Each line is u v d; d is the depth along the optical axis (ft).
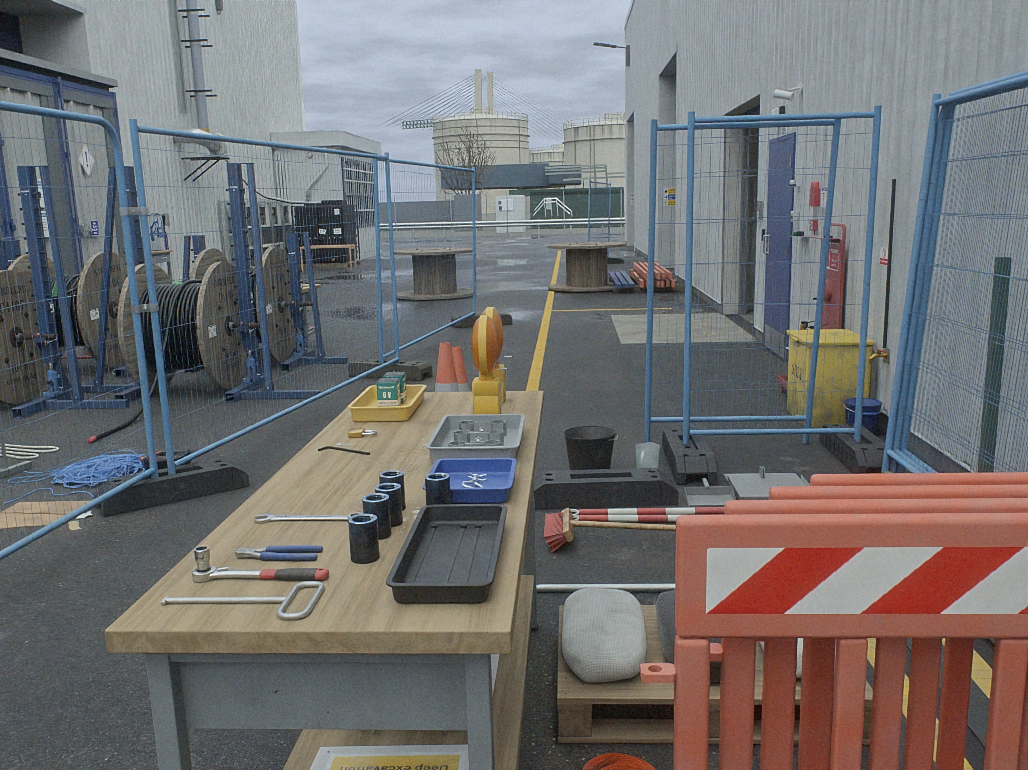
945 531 4.817
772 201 28.706
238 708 4.942
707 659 5.042
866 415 18.364
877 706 5.333
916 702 5.573
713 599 4.967
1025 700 5.300
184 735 4.959
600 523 13.255
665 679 5.076
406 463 7.488
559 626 9.679
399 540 5.761
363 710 4.903
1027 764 5.351
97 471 16.857
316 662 4.755
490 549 5.536
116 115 41.552
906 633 4.948
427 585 4.755
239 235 24.416
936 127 14.374
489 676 4.708
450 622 4.608
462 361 16.285
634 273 53.939
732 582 4.940
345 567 5.351
